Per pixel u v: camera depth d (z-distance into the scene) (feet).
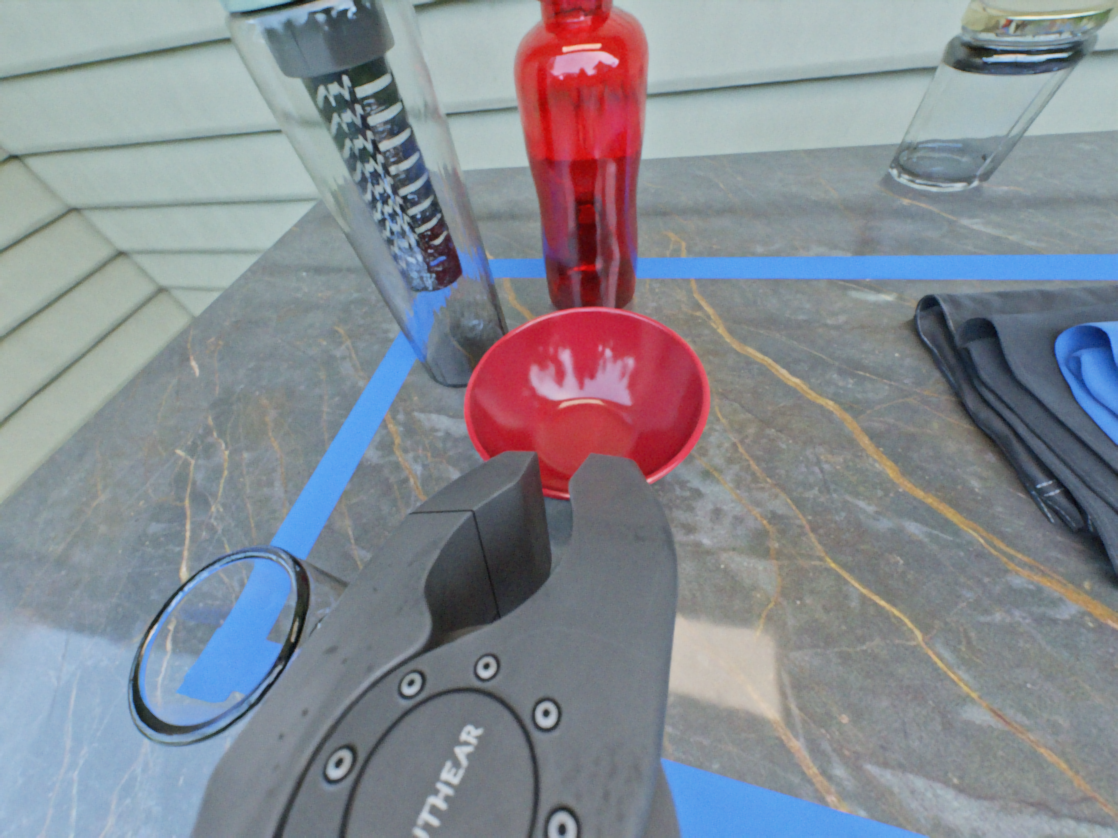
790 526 0.661
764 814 0.473
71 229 3.109
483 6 1.608
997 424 0.680
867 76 1.527
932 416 0.739
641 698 0.194
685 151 1.848
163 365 1.185
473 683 0.208
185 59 2.028
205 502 0.865
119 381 3.472
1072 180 1.080
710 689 0.550
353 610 0.256
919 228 1.055
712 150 1.820
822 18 1.417
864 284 0.964
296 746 0.191
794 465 0.722
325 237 1.523
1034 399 0.670
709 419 0.804
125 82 2.191
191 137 2.390
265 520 0.816
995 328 0.762
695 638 0.588
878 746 0.494
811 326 0.910
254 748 0.192
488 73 1.769
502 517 0.380
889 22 1.387
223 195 2.648
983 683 0.514
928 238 1.027
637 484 0.370
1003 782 0.461
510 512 0.390
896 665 0.537
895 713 0.509
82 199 2.978
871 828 0.455
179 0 1.805
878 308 0.912
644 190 1.382
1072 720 0.483
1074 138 1.194
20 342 2.921
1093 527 0.577
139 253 3.405
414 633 0.237
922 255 0.994
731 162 1.410
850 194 1.191
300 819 0.167
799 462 0.724
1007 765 0.469
